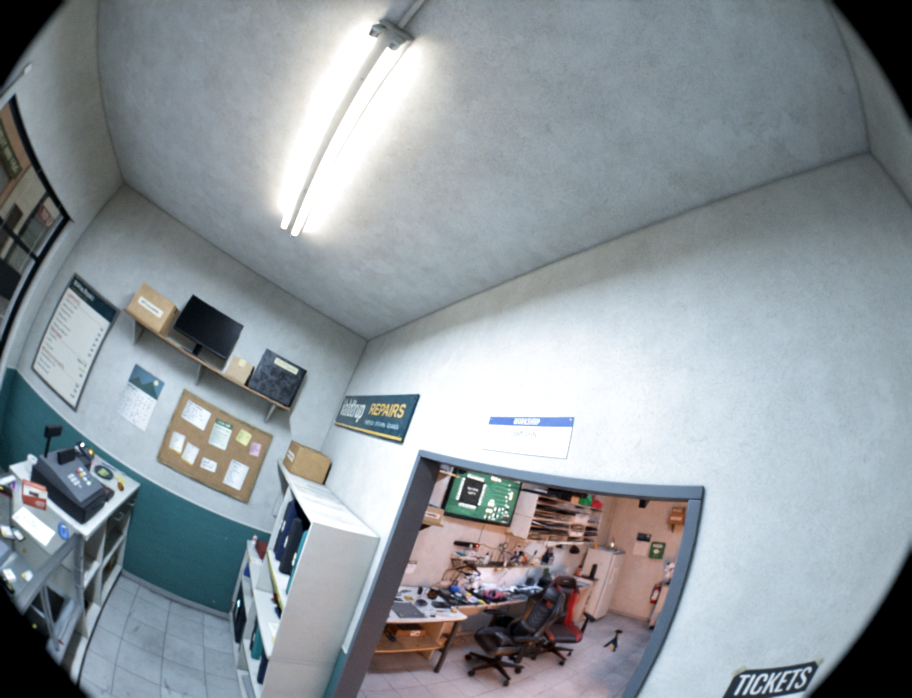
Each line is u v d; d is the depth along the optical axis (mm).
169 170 1284
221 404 1916
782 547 228
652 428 602
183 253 1862
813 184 369
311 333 2475
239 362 1877
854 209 240
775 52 200
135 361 1522
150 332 1633
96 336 1305
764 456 356
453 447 1130
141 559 1128
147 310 1480
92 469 960
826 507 186
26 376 744
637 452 602
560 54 531
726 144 517
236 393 2007
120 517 964
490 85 673
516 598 2730
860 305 231
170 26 426
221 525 1674
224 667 822
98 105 659
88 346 1246
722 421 470
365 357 2604
